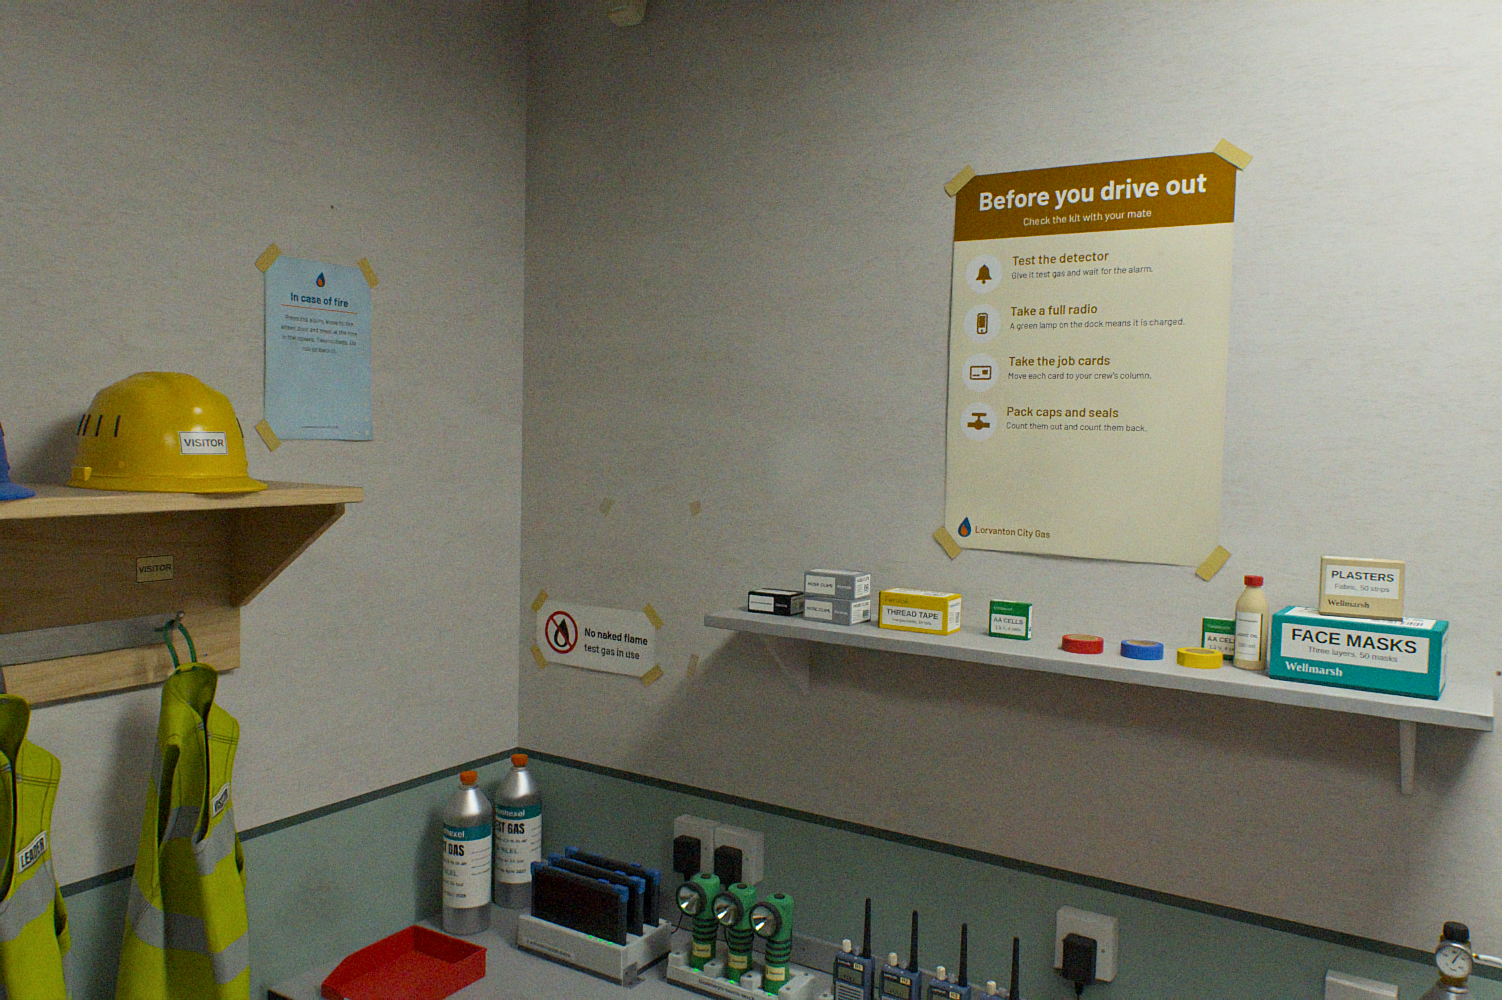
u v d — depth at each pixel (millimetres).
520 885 2265
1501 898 1508
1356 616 1493
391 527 2125
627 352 2243
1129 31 1721
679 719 2206
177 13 1739
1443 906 1543
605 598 2292
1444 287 1519
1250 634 1570
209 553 1804
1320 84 1589
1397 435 1554
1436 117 1518
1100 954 1754
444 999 1907
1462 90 1501
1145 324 1721
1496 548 1498
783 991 1857
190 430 1508
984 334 1855
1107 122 1743
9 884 1453
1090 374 1768
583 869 2087
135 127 1694
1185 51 1680
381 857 2144
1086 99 1758
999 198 1834
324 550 2005
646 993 1944
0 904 1418
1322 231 1593
